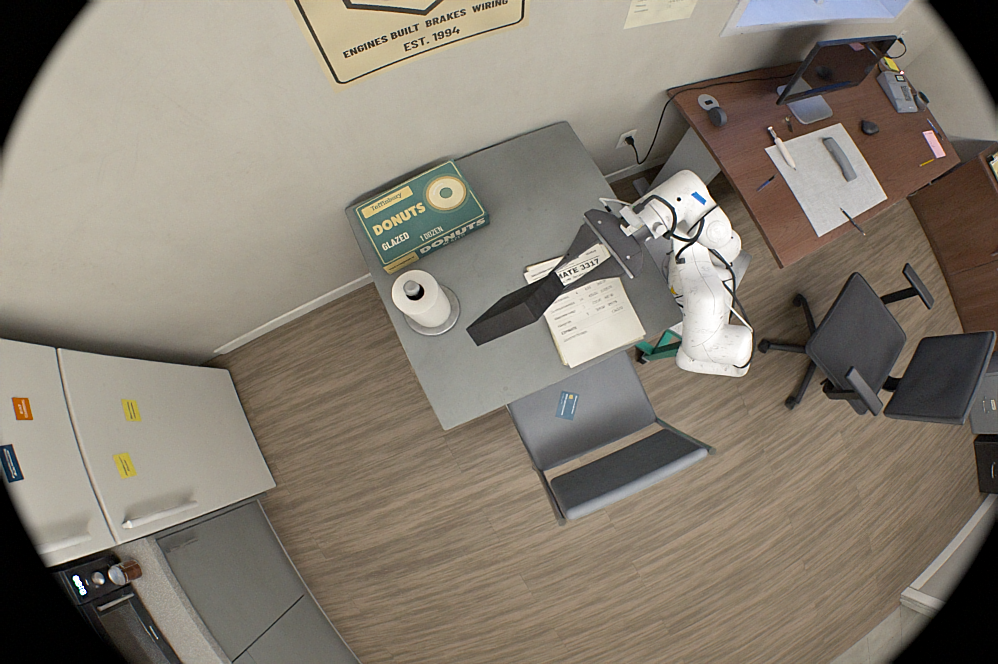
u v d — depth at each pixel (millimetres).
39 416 698
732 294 902
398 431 1887
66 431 781
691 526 1812
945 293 2002
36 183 501
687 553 1789
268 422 1885
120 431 1012
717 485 1843
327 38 657
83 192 619
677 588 1758
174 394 1388
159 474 1101
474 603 1752
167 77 534
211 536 1286
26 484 558
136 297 1091
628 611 1741
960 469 1805
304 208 1185
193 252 1074
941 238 1915
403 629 1721
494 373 1196
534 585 1770
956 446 1834
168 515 987
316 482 1843
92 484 801
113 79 457
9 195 463
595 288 1219
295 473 1848
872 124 1317
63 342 1014
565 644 1711
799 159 1311
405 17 691
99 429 921
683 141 1507
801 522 1799
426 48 801
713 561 1778
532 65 1002
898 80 1346
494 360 1202
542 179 1287
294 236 1303
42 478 621
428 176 1208
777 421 1890
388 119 987
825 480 1834
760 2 1095
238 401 1841
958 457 1821
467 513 1829
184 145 708
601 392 1425
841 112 1362
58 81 374
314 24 609
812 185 1295
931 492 1791
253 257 1289
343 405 1903
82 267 807
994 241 1489
